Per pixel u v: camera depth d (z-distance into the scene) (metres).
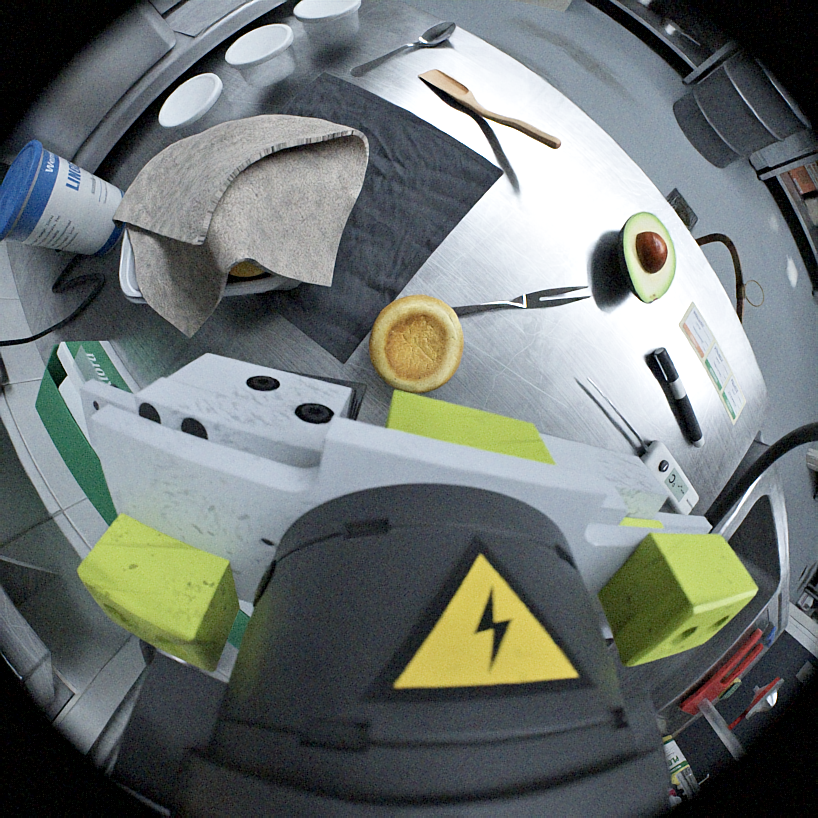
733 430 0.309
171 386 0.061
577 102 0.982
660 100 0.954
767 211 1.030
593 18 0.852
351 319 0.285
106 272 0.268
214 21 0.163
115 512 0.219
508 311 0.287
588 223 0.275
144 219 0.193
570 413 0.300
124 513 0.054
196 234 0.149
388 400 0.296
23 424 0.216
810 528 1.395
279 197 0.179
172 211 0.174
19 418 0.212
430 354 0.256
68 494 0.238
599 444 0.306
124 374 0.276
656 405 0.302
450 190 0.269
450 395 0.296
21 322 0.267
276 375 0.081
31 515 0.173
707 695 0.360
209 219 0.147
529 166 0.266
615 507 0.063
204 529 0.053
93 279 0.268
